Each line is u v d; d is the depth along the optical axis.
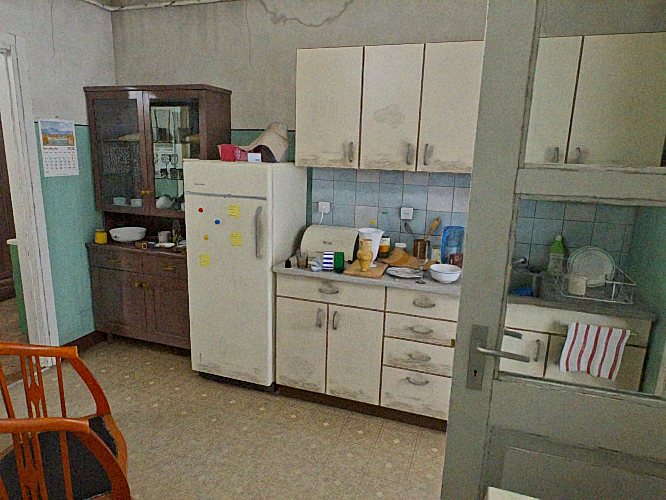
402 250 2.686
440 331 2.290
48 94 2.826
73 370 2.987
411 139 2.392
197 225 2.609
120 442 1.648
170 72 3.150
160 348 3.344
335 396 2.573
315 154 2.588
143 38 3.168
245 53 2.937
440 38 2.531
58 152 2.924
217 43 2.988
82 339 3.261
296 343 2.590
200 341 2.772
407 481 2.073
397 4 2.571
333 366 2.539
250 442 2.314
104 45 3.192
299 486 2.023
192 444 2.285
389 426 2.481
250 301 2.591
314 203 2.972
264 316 2.579
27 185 2.755
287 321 2.581
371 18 2.633
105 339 3.472
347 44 2.708
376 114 2.427
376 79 2.391
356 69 2.415
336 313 2.461
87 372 1.752
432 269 2.281
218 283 2.641
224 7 2.922
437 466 2.177
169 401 2.660
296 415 2.558
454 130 2.311
